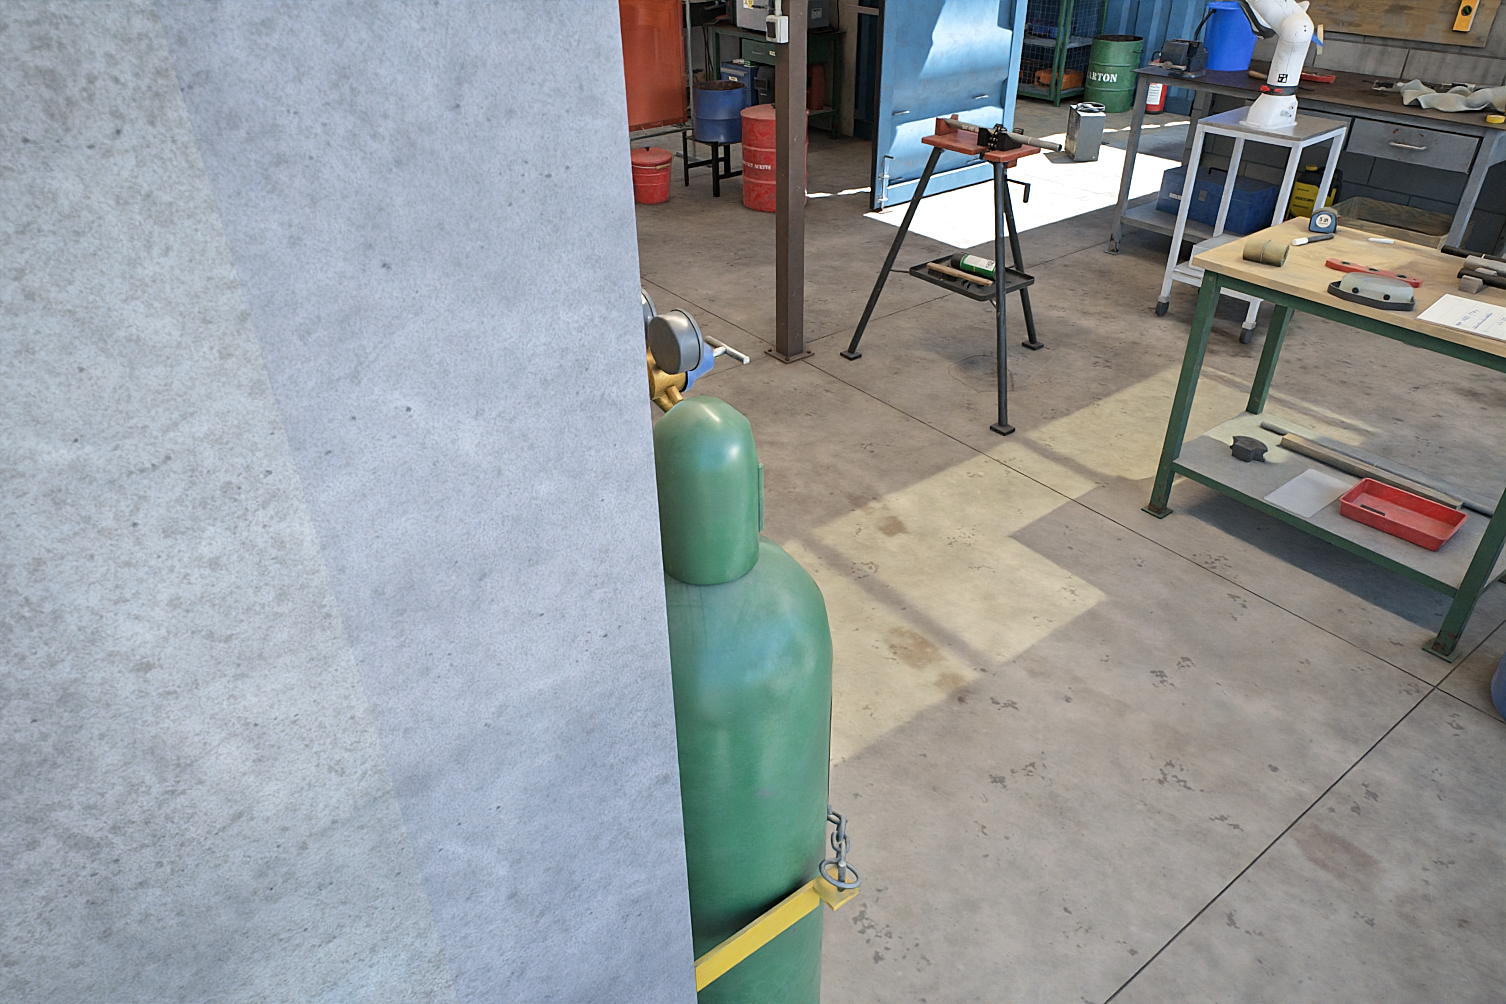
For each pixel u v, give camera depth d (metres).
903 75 5.527
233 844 0.554
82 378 0.413
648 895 0.819
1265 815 2.155
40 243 0.385
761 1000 1.083
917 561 2.947
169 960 0.561
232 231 0.424
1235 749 2.314
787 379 3.983
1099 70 7.823
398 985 0.683
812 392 3.884
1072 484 3.292
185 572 0.473
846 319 4.488
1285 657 2.574
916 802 2.198
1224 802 2.186
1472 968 1.855
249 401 0.458
